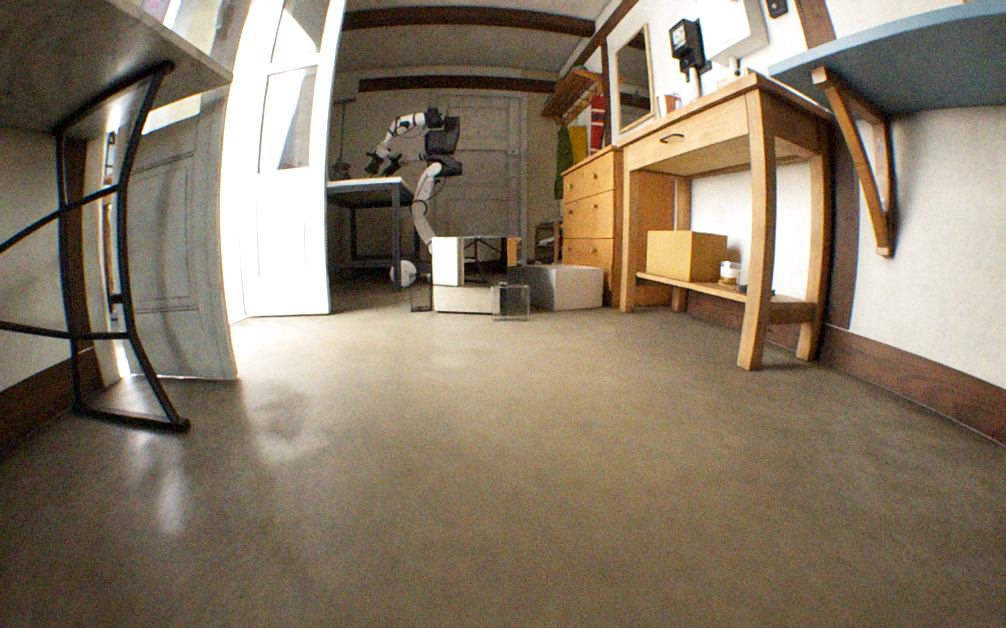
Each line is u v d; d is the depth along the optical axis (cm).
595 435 59.8
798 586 22.7
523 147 363.7
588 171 198.3
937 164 39.8
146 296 64.8
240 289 151.6
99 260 54.3
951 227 39.8
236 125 132.1
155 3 22.3
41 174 26.0
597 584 29.3
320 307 156.4
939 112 33.4
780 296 97.6
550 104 319.2
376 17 208.3
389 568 30.7
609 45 221.1
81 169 40.8
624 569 31.0
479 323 143.9
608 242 178.8
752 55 98.0
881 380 66.1
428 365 94.6
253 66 125.2
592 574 30.7
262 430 54.8
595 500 42.9
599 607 26.4
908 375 56.5
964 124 26.7
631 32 186.1
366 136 333.5
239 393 68.7
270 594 23.5
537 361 98.9
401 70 321.2
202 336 70.6
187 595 18.8
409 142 343.6
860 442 44.9
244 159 138.0
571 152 329.8
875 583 17.8
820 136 75.6
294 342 112.2
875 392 63.5
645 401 72.6
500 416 67.2
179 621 15.3
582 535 36.7
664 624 23.2
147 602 15.0
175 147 57.8
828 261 85.4
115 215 56.4
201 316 69.5
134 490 29.4
